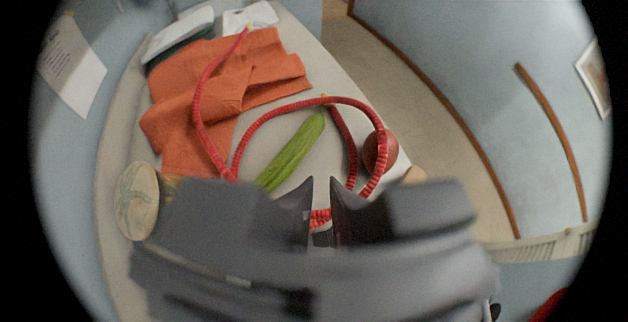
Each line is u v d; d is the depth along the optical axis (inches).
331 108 12.55
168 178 6.95
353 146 11.26
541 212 21.85
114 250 4.39
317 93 14.01
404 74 68.70
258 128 12.28
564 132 14.13
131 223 3.99
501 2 21.04
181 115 10.25
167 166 9.91
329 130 12.40
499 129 39.38
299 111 13.09
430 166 48.70
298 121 12.67
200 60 13.30
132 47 13.10
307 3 49.23
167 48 14.86
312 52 16.73
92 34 4.88
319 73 15.18
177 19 25.02
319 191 10.34
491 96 39.27
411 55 67.76
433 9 45.48
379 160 8.76
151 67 16.04
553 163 18.77
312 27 59.00
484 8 27.58
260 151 11.44
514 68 27.37
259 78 12.09
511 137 34.99
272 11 21.24
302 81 14.35
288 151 9.97
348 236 2.16
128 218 4.05
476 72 41.84
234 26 19.36
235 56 14.40
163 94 12.18
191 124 11.03
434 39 52.54
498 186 42.52
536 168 25.68
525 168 30.29
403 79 67.00
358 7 83.02
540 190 23.58
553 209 16.69
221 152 11.05
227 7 37.45
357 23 89.75
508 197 37.97
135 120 12.25
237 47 14.66
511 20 21.23
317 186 10.49
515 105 30.99
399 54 73.83
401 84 65.37
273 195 10.09
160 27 21.56
